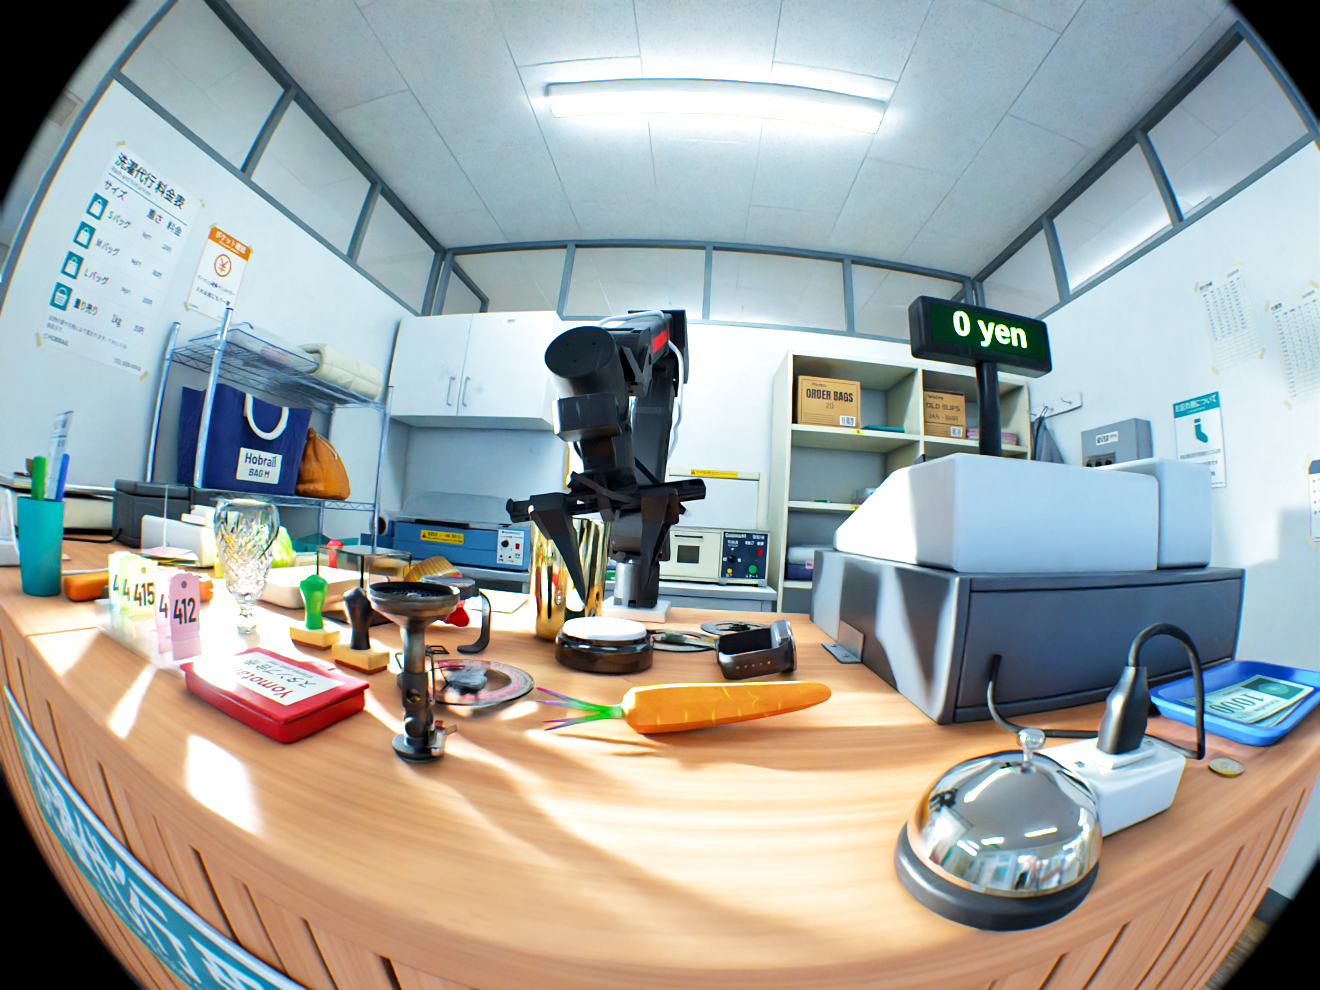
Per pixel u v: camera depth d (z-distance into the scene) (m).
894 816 0.178
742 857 0.155
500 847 0.147
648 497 0.387
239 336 0.965
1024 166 1.456
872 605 0.440
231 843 0.101
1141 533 0.322
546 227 2.409
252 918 0.135
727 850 0.160
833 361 2.036
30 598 0.160
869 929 0.109
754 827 0.177
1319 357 0.451
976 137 1.389
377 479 1.724
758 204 2.135
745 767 0.236
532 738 0.251
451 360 2.149
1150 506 0.323
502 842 0.151
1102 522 0.325
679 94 1.412
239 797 0.121
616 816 0.182
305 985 0.129
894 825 0.171
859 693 0.359
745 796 0.205
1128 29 0.584
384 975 0.131
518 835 0.157
